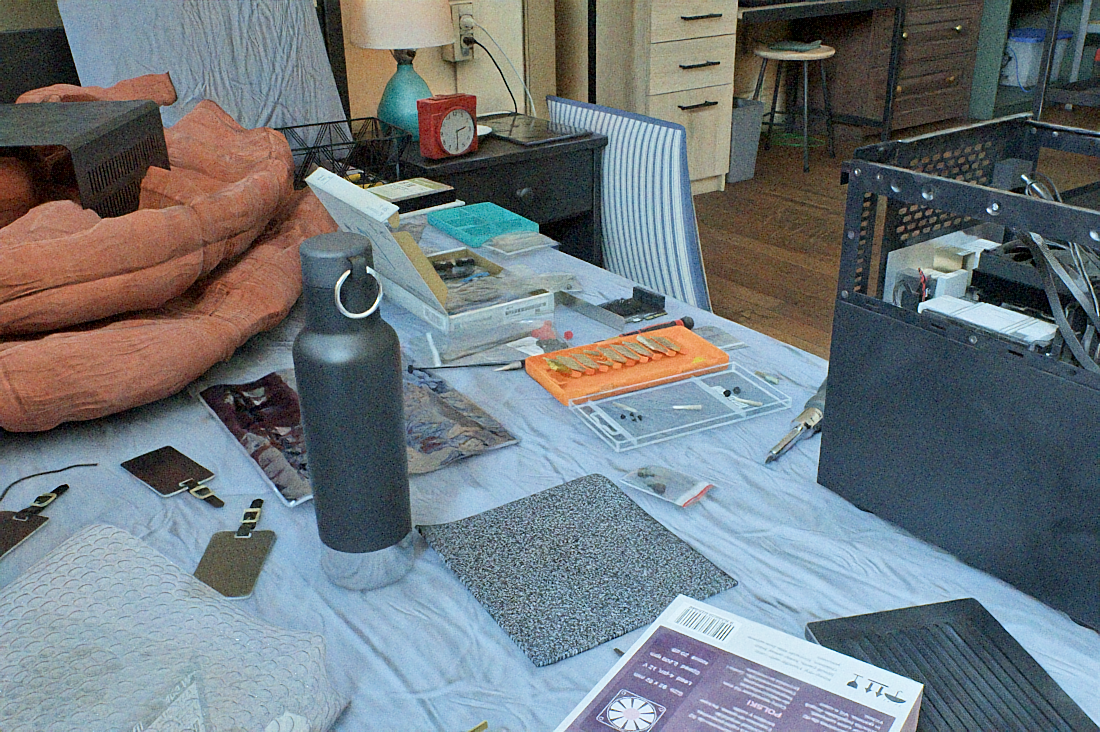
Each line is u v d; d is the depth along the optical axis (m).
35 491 0.922
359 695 0.679
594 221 2.262
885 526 0.849
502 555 0.813
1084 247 0.775
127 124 1.239
